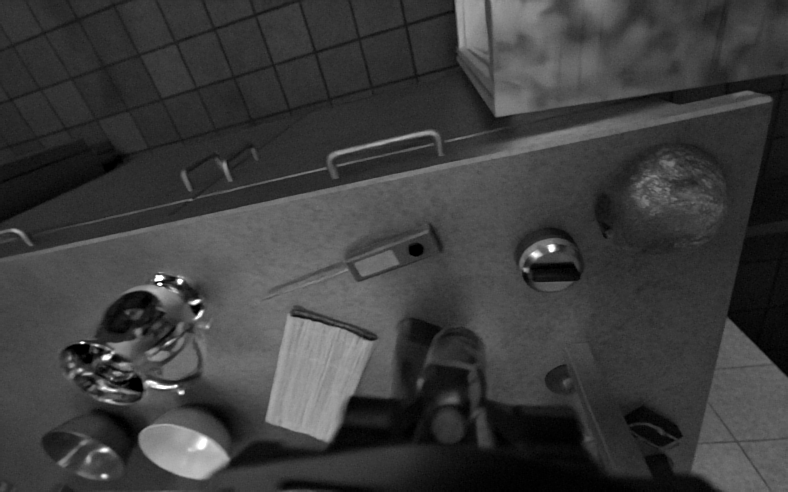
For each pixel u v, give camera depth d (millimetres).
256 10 1189
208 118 1384
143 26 1251
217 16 1210
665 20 401
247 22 1209
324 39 1208
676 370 467
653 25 405
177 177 838
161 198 695
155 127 1426
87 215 738
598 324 446
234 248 453
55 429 605
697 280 402
